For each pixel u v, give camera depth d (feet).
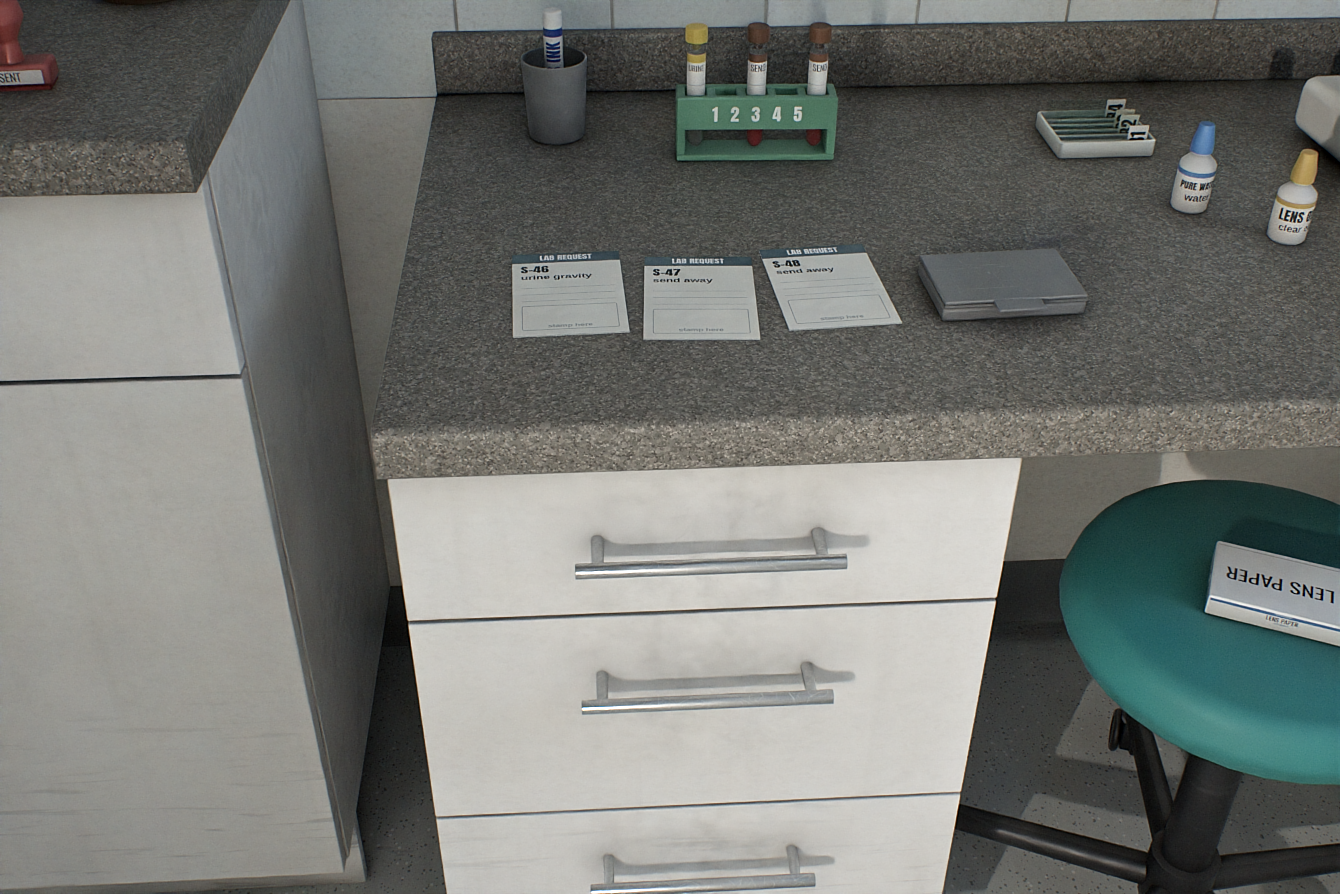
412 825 5.266
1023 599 6.147
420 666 3.536
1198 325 3.434
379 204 4.867
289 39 4.223
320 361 4.535
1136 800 5.388
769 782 3.878
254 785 4.415
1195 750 3.670
